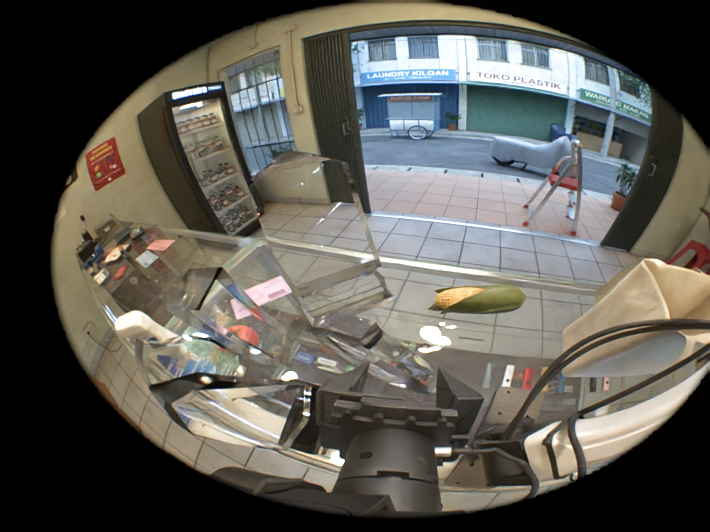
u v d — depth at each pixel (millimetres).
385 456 86
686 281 182
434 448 109
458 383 172
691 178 875
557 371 126
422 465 79
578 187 1704
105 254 605
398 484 58
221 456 550
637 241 1657
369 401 134
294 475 550
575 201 1884
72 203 587
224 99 1188
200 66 926
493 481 87
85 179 642
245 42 794
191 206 1612
